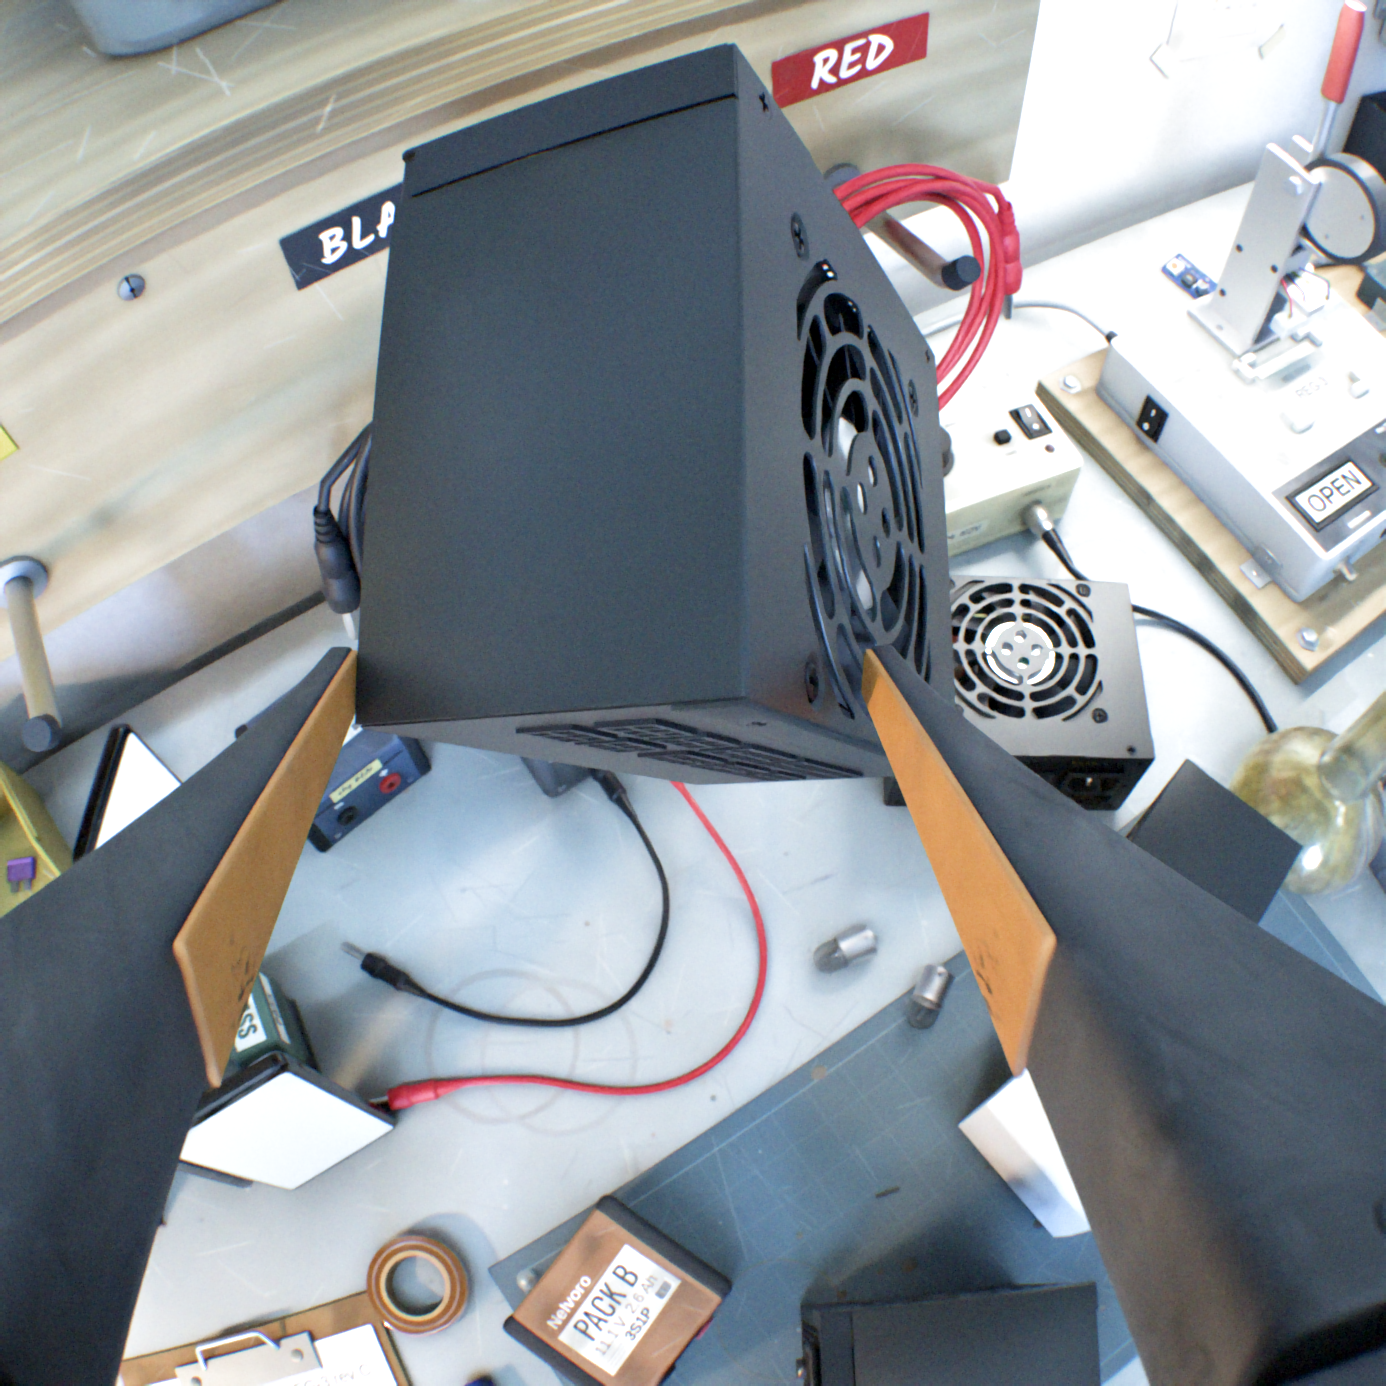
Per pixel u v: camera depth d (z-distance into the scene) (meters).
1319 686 0.611
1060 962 0.100
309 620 0.651
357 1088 0.523
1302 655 0.601
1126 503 0.675
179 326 0.252
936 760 0.138
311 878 0.575
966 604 0.568
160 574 0.590
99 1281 0.070
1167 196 0.832
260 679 0.633
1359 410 0.631
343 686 0.161
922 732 0.146
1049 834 0.118
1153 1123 0.079
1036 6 0.313
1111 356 0.661
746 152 0.157
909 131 0.334
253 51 0.226
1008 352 0.737
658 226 0.157
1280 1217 0.065
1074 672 0.554
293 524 0.622
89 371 0.245
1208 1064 0.081
